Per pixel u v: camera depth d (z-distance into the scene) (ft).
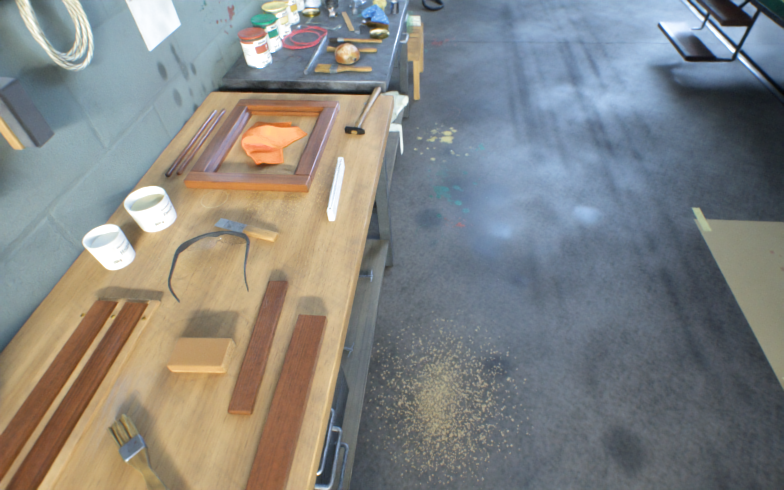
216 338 2.816
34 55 3.114
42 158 3.211
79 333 2.916
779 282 6.619
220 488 2.296
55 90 3.293
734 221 7.541
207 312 3.075
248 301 3.131
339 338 2.902
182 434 2.495
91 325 2.957
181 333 2.962
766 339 5.965
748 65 11.491
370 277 6.090
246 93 5.274
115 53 3.867
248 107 4.899
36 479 2.298
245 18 6.277
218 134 4.484
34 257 3.182
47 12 3.200
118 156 3.956
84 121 3.569
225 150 4.373
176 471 2.360
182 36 4.822
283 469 2.285
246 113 4.864
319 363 2.778
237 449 2.430
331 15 6.918
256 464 2.306
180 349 2.767
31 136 2.843
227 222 3.667
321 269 3.319
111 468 2.380
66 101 3.392
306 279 3.256
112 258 3.288
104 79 3.757
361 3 7.294
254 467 2.296
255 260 3.402
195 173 4.037
